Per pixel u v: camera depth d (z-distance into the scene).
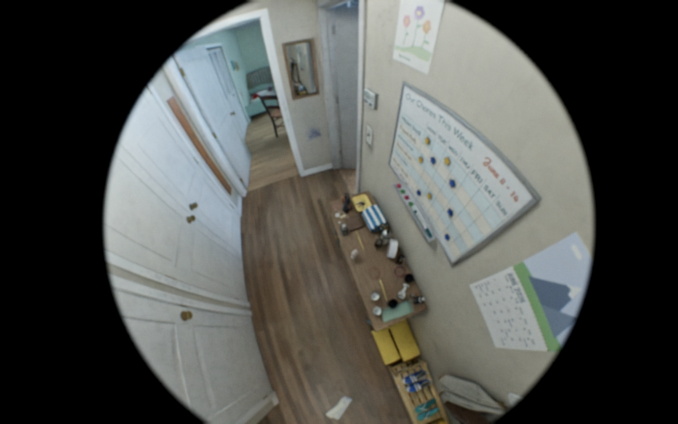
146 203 0.621
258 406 0.825
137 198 0.552
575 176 0.149
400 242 1.085
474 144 0.360
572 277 0.176
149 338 0.403
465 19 0.184
